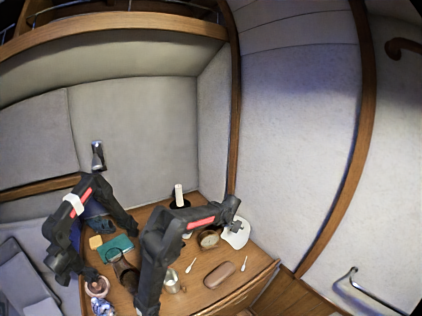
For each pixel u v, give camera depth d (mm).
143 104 751
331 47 242
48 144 503
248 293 482
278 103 451
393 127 159
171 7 621
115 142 735
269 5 312
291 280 471
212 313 378
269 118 498
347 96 255
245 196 689
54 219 269
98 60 455
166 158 919
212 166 898
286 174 479
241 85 573
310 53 303
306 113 375
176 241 291
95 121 647
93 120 640
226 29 503
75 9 357
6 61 141
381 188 202
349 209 288
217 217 453
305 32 281
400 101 125
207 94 795
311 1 202
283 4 275
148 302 280
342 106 275
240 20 438
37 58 257
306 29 273
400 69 95
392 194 170
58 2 240
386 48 105
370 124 207
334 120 304
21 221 461
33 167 473
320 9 200
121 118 715
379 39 111
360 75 204
